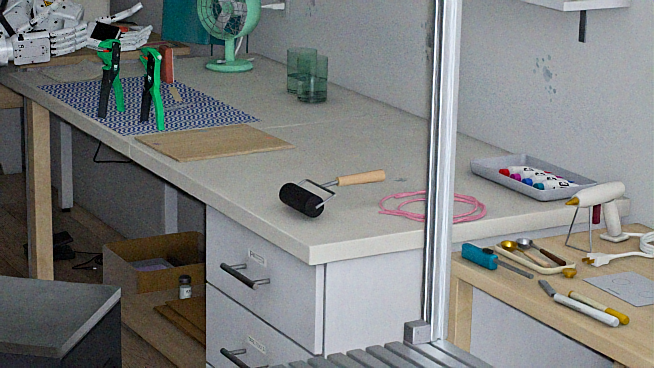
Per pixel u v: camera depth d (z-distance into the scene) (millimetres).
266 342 3036
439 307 2354
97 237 5474
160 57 3530
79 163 5817
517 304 2706
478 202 3062
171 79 4030
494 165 3310
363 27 3956
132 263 4774
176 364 3979
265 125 3640
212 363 3266
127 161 5275
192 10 4435
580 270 2824
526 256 2881
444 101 2261
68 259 5241
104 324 2860
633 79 3092
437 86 2260
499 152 3448
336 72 4098
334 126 3644
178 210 5080
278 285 2965
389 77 3876
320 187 2984
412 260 2918
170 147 3408
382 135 3572
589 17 3187
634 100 3096
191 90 3972
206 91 3969
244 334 3117
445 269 2334
